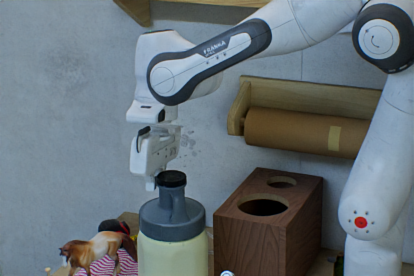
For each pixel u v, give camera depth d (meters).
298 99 2.007
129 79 2.202
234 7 2.014
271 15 1.507
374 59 1.417
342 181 2.056
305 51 1.980
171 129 1.758
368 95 1.933
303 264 1.983
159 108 1.660
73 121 2.322
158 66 1.560
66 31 2.230
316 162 2.067
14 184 2.489
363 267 1.615
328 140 1.888
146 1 2.083
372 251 1.612
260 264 1.871
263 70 2.040
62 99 2.312
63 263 1.861
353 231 1.520
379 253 1.609
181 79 1.547
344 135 1.874
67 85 2.289
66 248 1.852
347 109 1.965
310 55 1.978
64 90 2.299
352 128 1.874
